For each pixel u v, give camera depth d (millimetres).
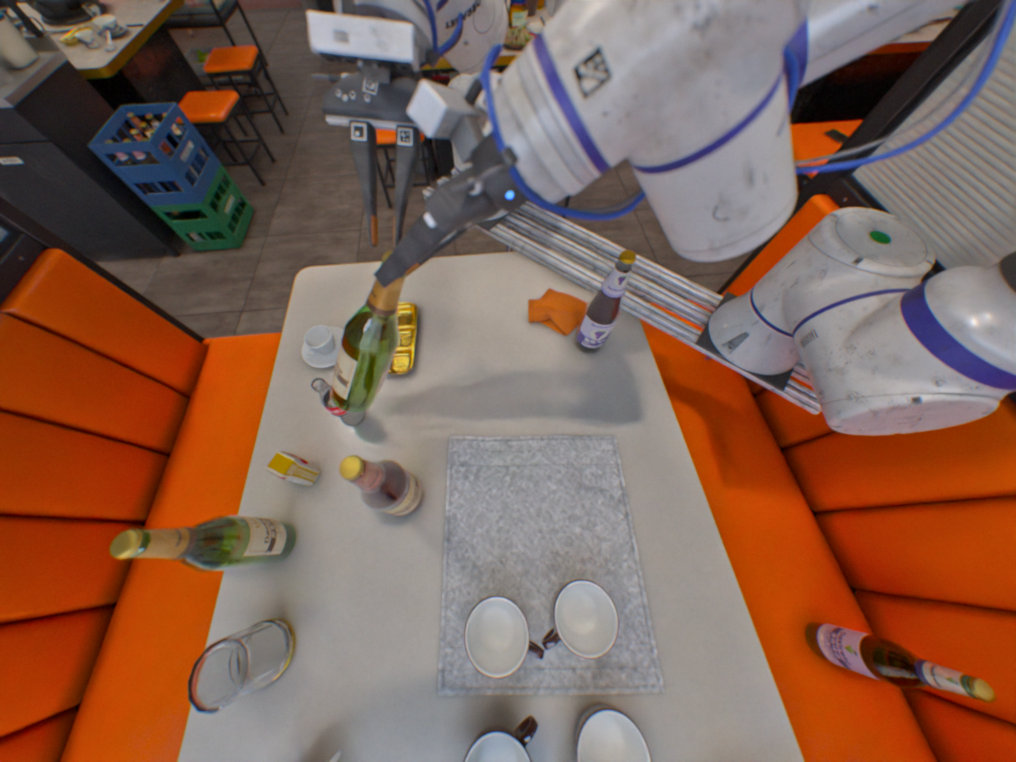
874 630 790
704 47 179
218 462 971
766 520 882
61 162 1482
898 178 716
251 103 2870
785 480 937
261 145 2309
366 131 350
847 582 854
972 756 634
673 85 193
